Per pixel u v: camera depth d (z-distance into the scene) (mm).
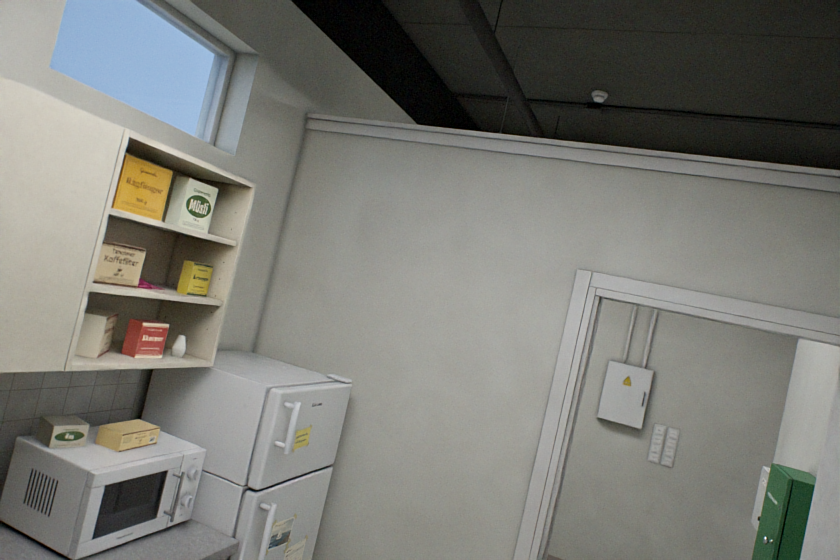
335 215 2852
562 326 2405
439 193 2670
